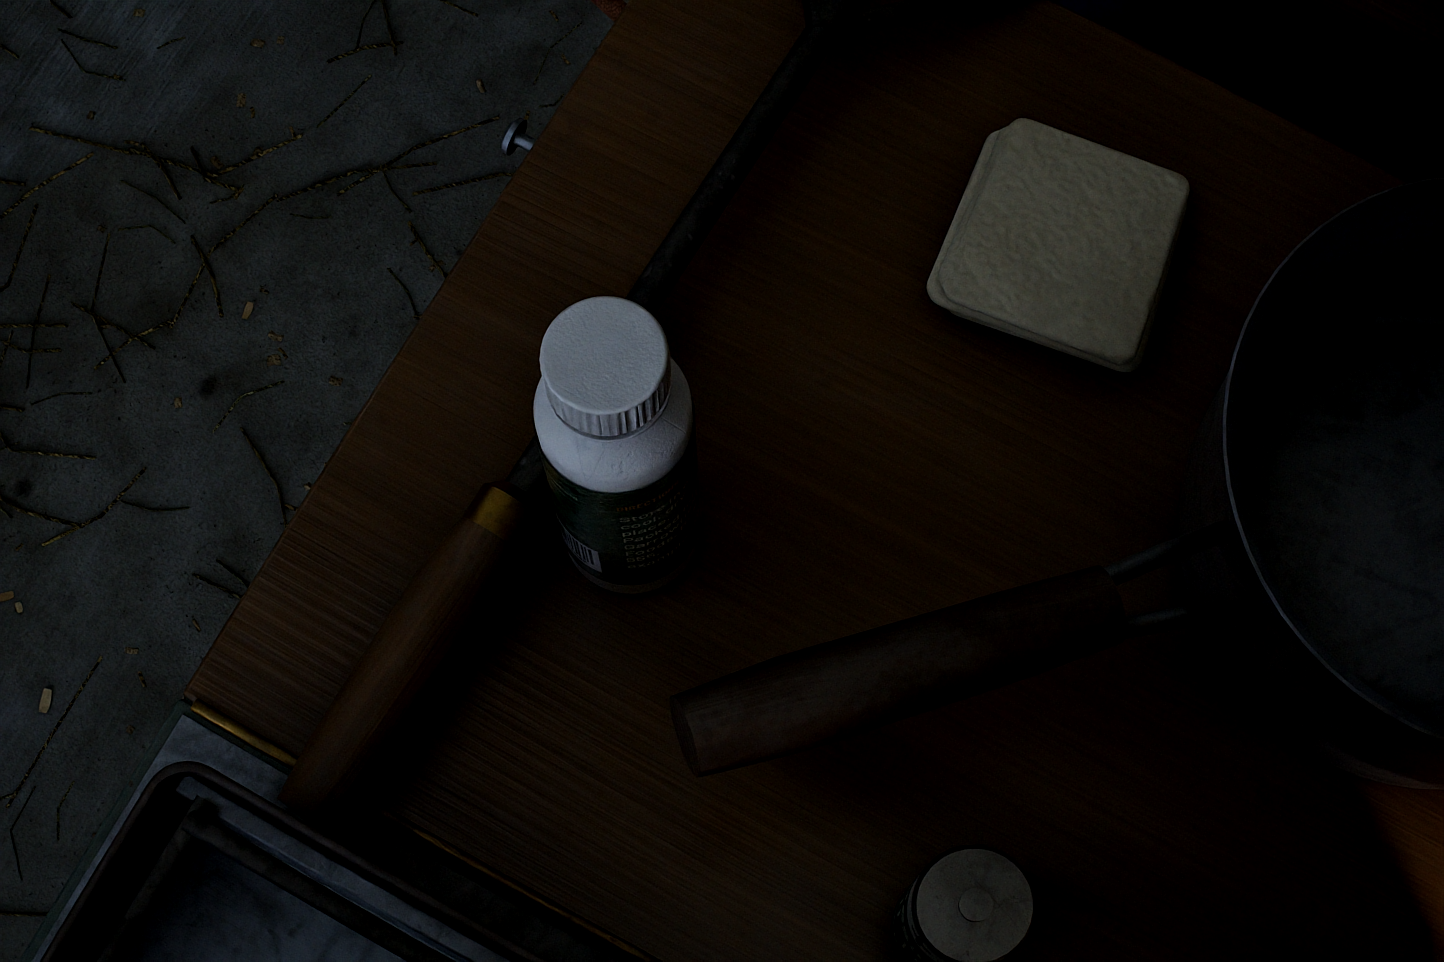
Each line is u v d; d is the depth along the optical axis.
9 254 1.602
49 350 1.579
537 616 0.686
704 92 0.740
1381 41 0.792
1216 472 0.630
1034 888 0.662
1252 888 0.662
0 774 1.488
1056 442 0.704
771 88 0.709
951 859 0.606
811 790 0.671
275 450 1.560
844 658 0.575
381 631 0.661
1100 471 0.702
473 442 0.702
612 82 0.740
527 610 0.686
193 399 1.570
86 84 1.644
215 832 0.574
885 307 0.717
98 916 0.588
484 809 0.668
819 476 0.700
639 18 0.748
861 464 0.701
